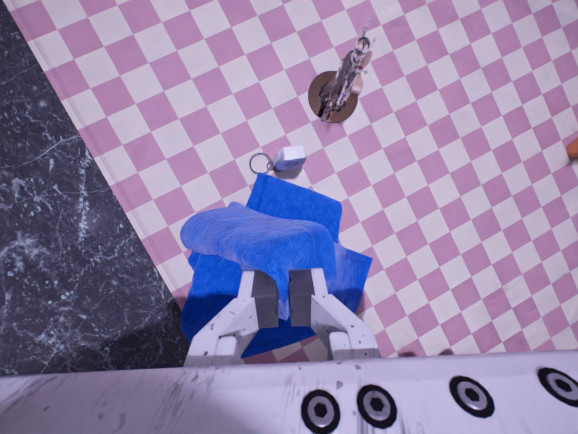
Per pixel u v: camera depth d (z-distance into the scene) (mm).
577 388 55
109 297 274
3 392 58
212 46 281
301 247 108
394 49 306
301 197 281
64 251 268
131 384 59
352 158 303
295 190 280
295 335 296
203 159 282
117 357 276
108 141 270
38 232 265
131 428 51
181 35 277
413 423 50
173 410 53
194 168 281
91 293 272
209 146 283
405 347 316
